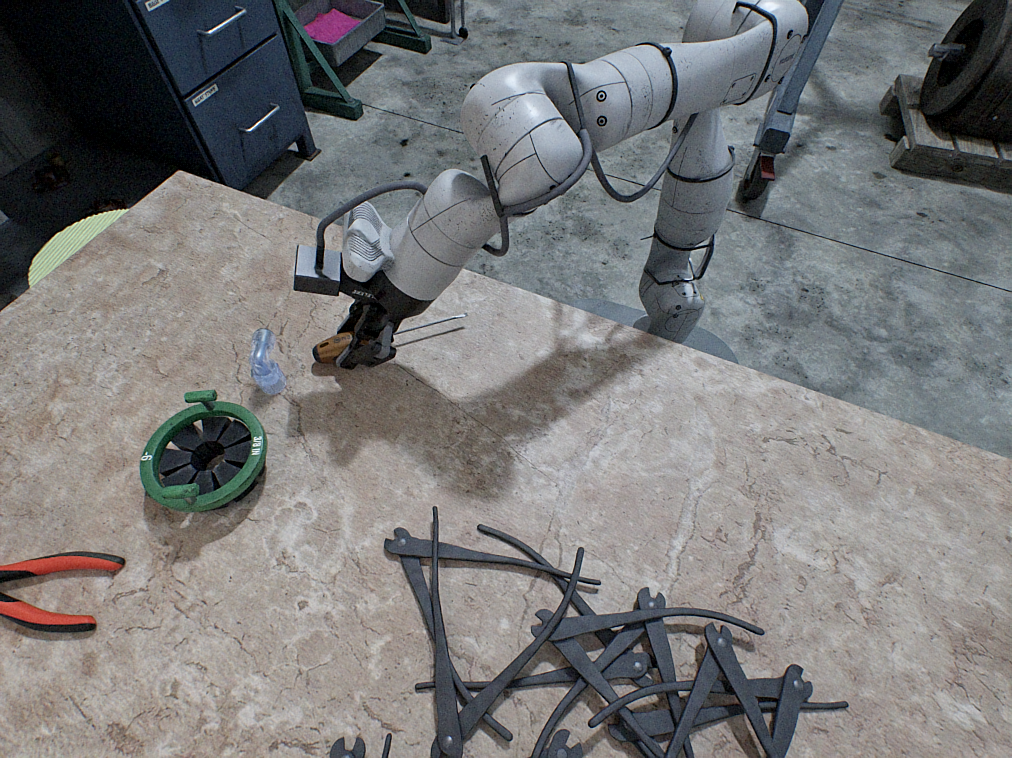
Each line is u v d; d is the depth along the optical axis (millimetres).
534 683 443
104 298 663
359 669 451
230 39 1512
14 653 450
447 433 574
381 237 481
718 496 543
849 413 602
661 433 581
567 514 529
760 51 484
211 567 492
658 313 866
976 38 1958
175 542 504
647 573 500
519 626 472
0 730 421
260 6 1564
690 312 860
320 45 2122
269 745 420
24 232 1496
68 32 1399
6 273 1411
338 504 528
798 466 564
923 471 565
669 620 478
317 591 483
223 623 467
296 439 565
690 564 506
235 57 1548
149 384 597
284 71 1737
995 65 1813
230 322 648
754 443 578
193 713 430
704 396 609
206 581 485
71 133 1751
